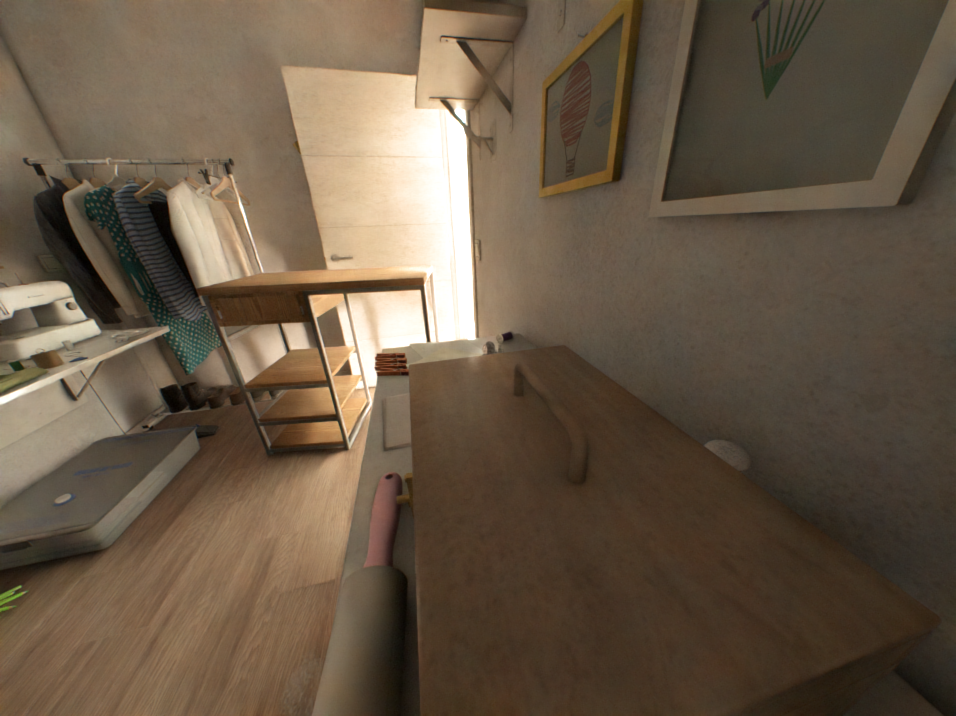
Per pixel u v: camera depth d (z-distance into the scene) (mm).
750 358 291
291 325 2368
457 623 125
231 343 2321
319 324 2412
